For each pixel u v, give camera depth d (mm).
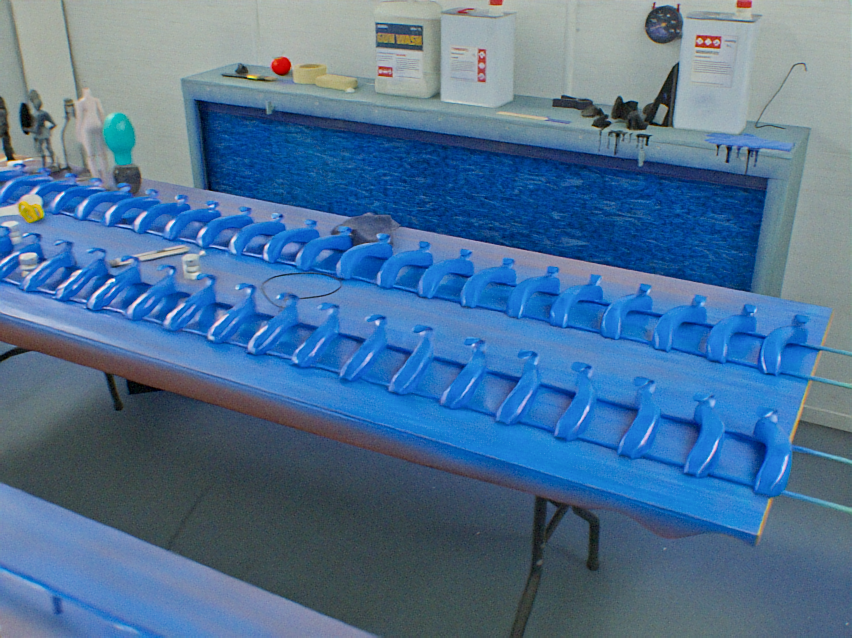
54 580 1187
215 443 2815
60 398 3054
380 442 1526
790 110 2584
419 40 2820
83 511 2524
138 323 1843
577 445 1454
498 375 1648
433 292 1940
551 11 2793
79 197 2532
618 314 1788
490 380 1636
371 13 3082
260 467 2703
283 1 3226
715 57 2452
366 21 3103
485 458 1434
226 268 2089
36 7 3677
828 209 2640
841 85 2498
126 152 2489
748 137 2455
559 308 1826
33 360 3287
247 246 2207
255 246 2207
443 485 2622
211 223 2227
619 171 2633
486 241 2930
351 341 1770
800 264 2738
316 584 2266
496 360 1701
